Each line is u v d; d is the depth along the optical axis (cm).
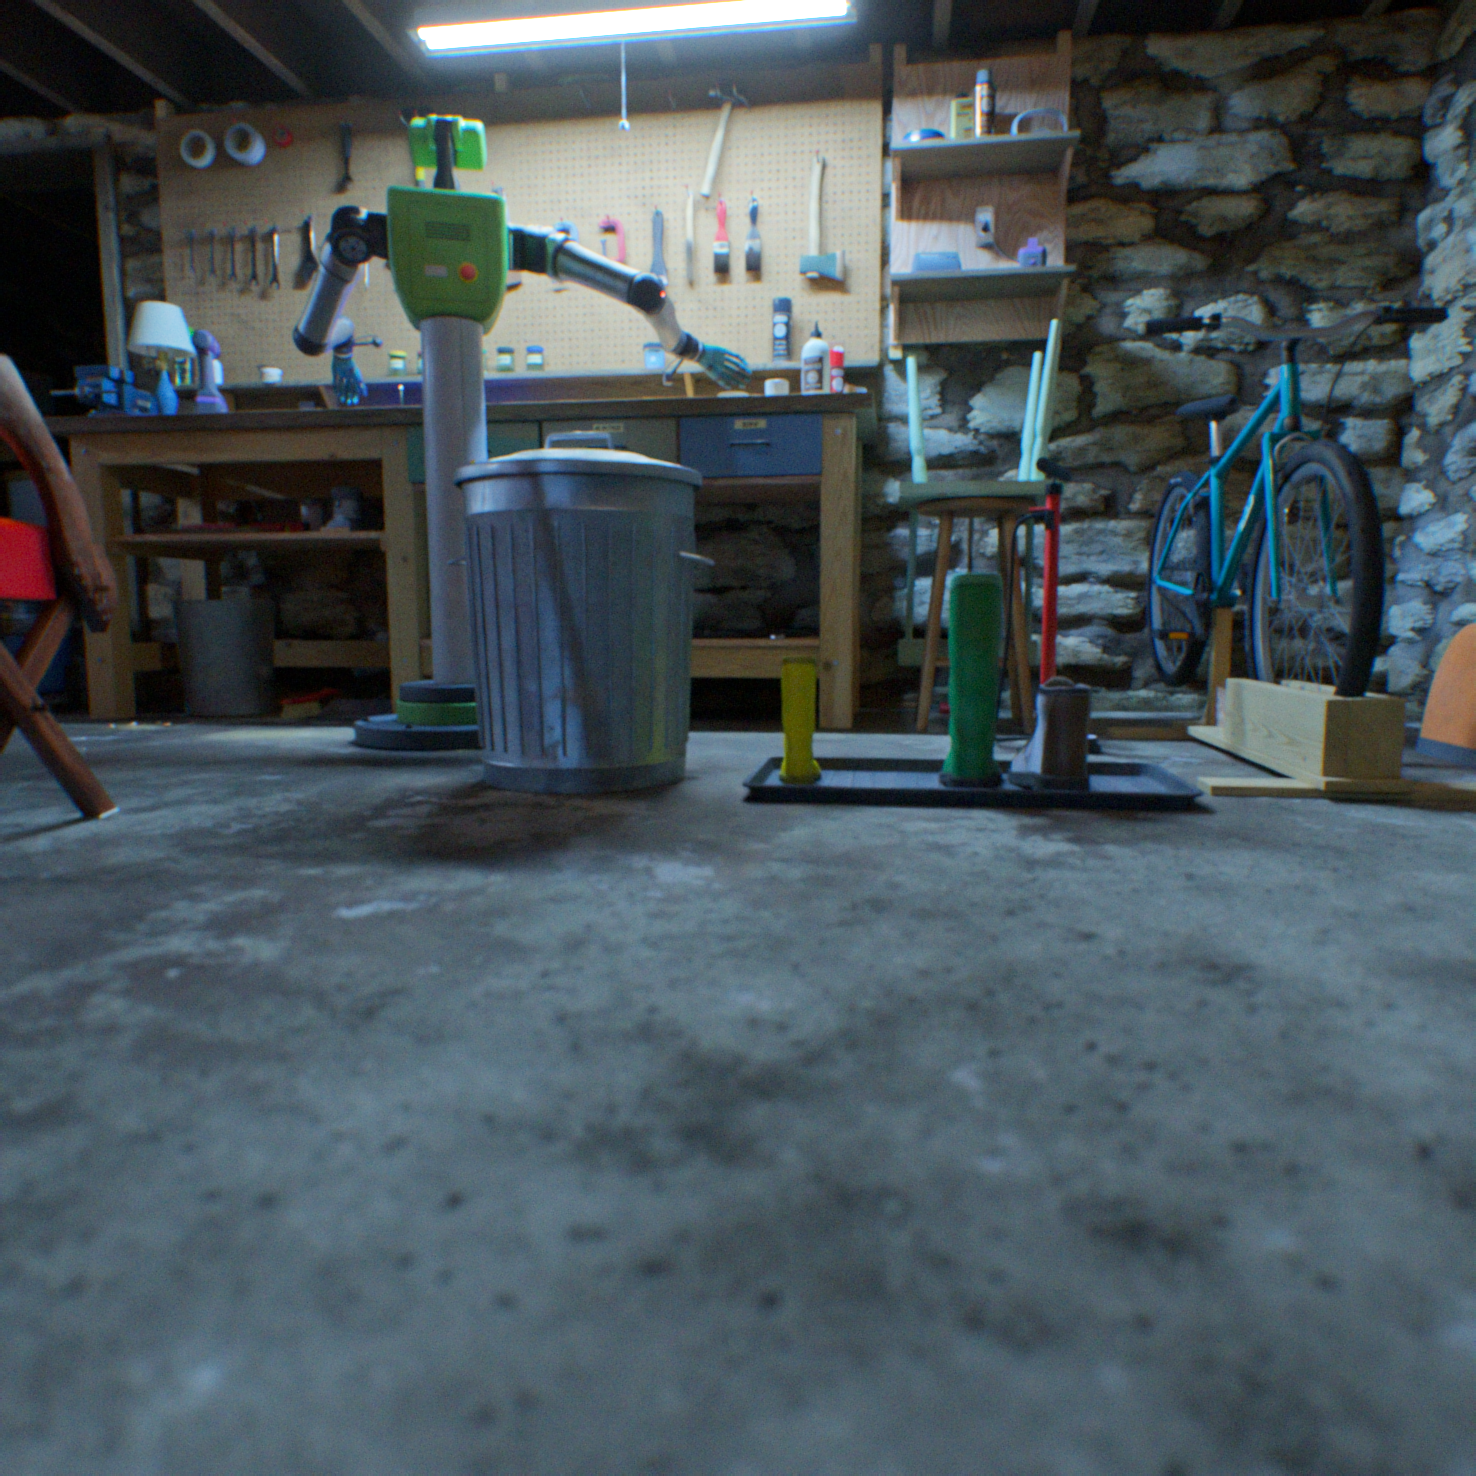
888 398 343.4
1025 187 325.1
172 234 365.5
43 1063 76.8
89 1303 50.1
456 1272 52.3
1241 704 225.9
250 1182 60.6
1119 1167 62.0
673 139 338.0
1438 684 238.7
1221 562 263.6
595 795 189.1
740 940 105.1
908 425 345.5
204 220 363.3
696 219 339.8
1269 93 317.6
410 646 311.7
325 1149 64.3
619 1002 88.5
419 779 208.0
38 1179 61.1
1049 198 324.4
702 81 334.7
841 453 287.6
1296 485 212.8
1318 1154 63.4
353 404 363.5
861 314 335.9
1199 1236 55.1
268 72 372.2
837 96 329.4
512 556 185.9
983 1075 74.3
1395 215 317.7
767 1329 48.1
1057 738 177.4
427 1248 54.3
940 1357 46.2
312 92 357.4
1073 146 304.8
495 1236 55.3
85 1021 84.7
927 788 177.3
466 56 361.8
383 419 300.9
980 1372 45.3
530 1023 84.0
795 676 187.6
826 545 291.0
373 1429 42.3
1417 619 313.8
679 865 136.5
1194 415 272.9
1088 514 340.3
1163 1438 41.7
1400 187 316.8
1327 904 117.5
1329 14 323.3
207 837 154.5
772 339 334.0
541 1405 43.5
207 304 366.6
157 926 110.5
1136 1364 45.8
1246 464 331.6
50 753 154.0
